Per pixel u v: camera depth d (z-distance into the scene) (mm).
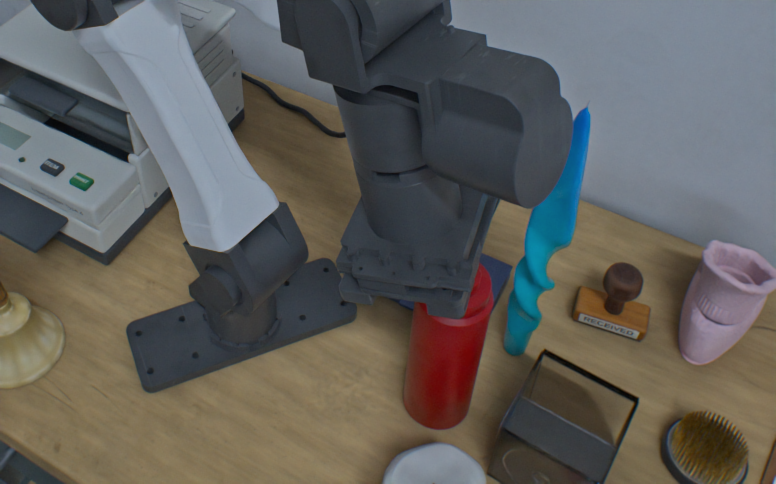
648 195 862
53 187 801
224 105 929
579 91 831
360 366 756
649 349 762
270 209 679
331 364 758
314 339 776
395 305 801
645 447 697
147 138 659
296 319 780
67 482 706
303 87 1040
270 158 944
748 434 703
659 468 684
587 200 909
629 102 809
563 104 424
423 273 492
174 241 862
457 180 436
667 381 739
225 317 730
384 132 457
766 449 693
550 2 789
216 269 675
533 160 414
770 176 777
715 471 654
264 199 675
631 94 802
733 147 779
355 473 686
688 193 835
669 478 678
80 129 909
